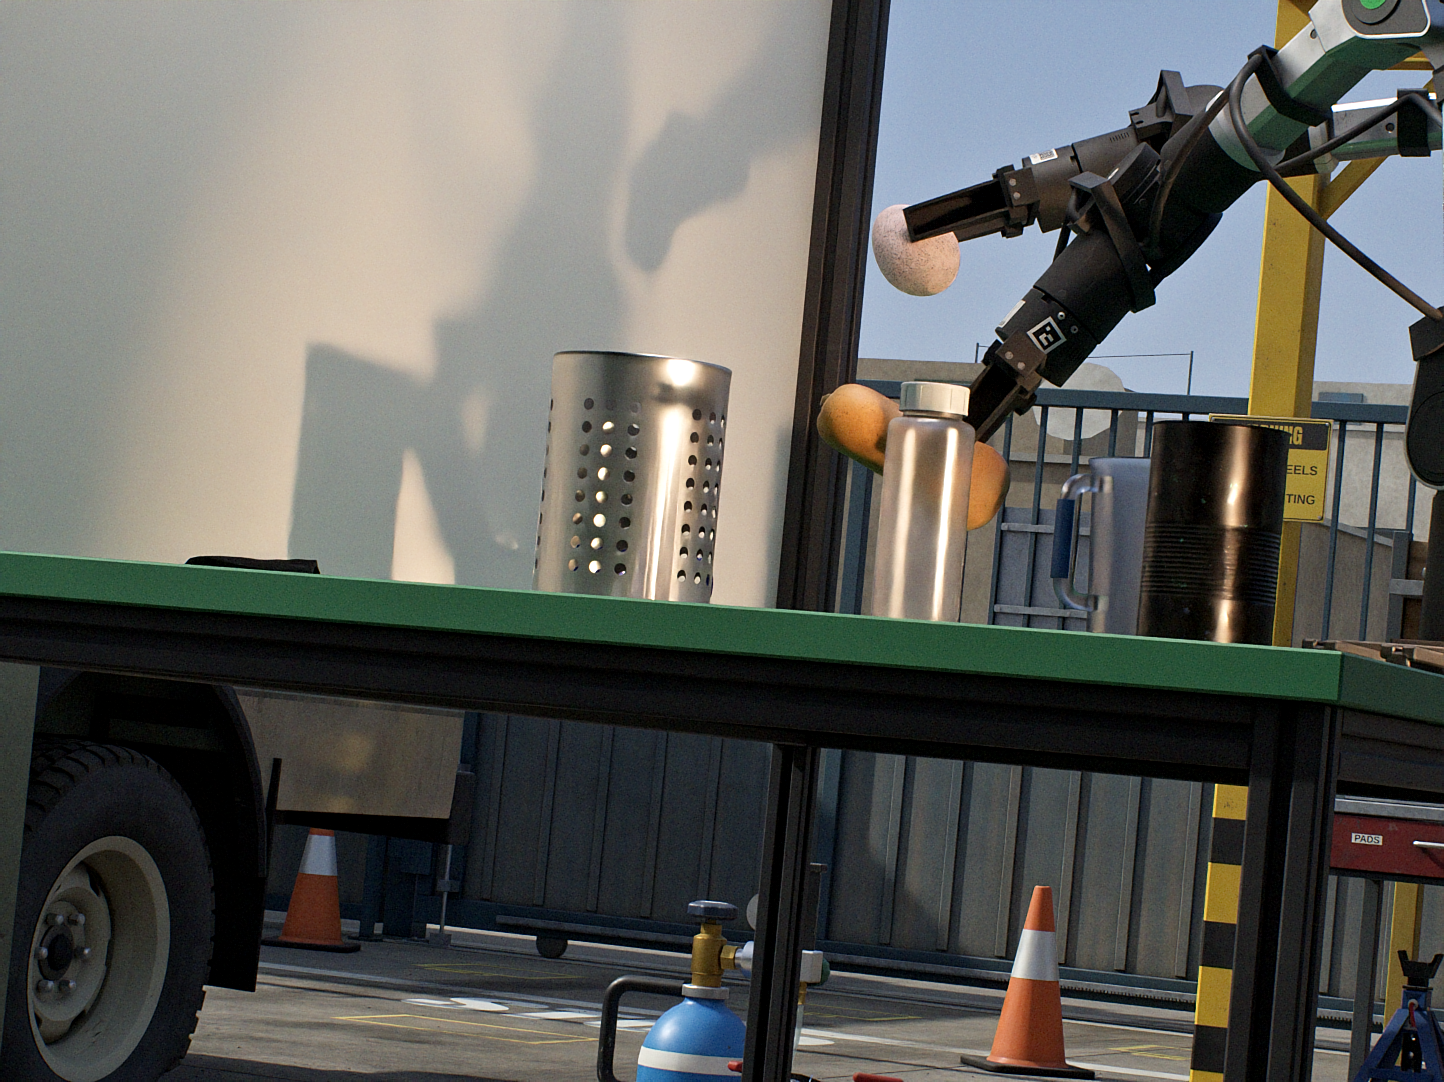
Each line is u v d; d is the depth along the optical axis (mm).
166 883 7353
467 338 2945
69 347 2477
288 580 2067
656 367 2576
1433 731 2033
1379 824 9075
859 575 13802
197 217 2600
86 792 7062
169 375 2582
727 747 13966
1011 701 1911
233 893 7671
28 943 6948
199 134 2596
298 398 2731
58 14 2443
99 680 7740
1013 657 1901
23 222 2423
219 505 2647
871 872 13704
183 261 2589
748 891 13886
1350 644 2219
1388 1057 9381
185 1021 7428
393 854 14416
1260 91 2501
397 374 2854
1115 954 13312
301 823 8488
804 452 3489
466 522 2962
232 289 2645
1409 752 2022
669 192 3241
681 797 14022
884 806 13705
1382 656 2179
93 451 2508
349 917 14658
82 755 7097
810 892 4575
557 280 3071
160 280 2565
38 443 2453
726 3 3317
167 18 2553
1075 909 13390
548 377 3068
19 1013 6939
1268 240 9317
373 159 2803
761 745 13913
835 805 13752
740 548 3413
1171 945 13243
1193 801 13245
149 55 2537
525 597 2010
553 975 13180
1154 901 13280
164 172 2561
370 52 2790
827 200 3501
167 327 2576
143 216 2543
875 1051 10984
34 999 7136
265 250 2680
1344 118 2855
